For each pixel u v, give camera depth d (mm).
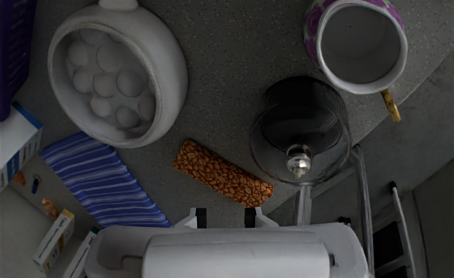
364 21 198
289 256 86
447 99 1045
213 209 402
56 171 434
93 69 281
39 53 310
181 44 263
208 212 409
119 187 411
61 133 393
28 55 307
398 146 1273
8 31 219
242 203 356
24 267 573
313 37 176
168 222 438
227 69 268
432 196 1228
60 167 429
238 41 248
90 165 401
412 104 1124
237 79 272
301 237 94
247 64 260
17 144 350
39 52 309
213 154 332
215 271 83
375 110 252
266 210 375
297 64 247
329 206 1639
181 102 266
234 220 406
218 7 233
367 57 214
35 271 586
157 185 401
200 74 278
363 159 1256
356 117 262
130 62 264
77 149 386
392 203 1503
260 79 266
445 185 1174
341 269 163
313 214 1714
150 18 229
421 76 216
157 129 271
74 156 399
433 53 200
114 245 188
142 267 85
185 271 83
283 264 84
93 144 366
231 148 325
